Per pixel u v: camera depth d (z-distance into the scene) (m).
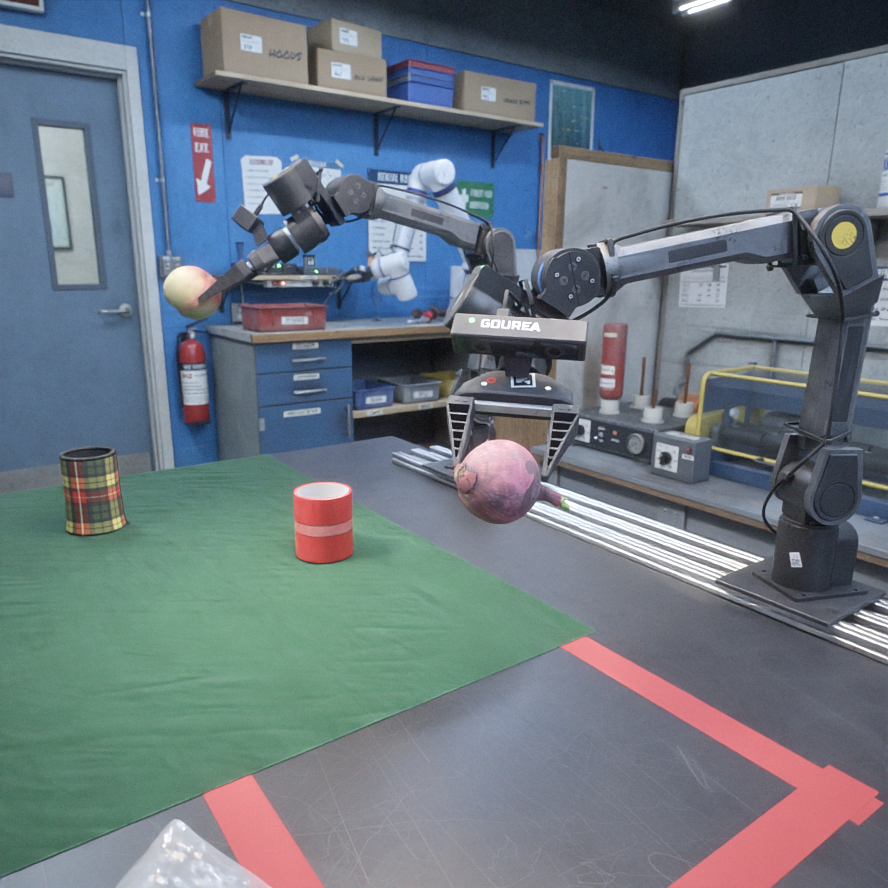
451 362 4.358
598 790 0.560
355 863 0.490
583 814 0.535
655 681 0.707
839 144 2.119
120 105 3.258
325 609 0.849
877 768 0.587
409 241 3.622
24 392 3.310
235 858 0.493
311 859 0.493
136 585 0.908
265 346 3.242
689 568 0.924
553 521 1.122
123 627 0.803
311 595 0.884
